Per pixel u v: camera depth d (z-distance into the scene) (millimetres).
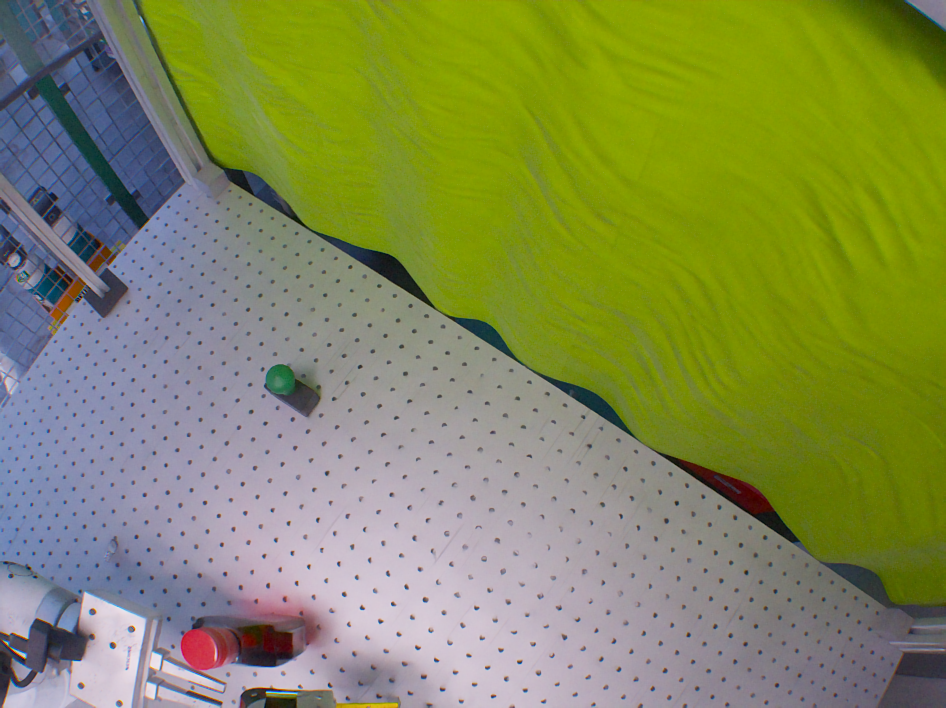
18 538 616
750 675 577
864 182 237
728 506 654
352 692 576
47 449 665
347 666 587
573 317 556
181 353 718
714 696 571
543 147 387
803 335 356
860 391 375
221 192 809
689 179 332
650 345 530
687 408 546
